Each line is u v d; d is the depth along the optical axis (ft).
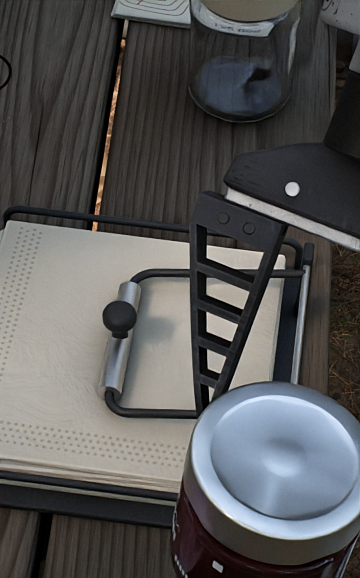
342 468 2.024
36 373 2.805
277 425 2.056
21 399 2.767
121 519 2.700
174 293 2.933
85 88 3.410
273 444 2.034
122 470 2.677
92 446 2.707
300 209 2.052
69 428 2.730
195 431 2.032
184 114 3.366
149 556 2.668
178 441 2.718
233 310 2.120
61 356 2.831
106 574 2.644
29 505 2.712
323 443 2.046
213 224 2.091
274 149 2.061
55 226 3.033
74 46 3.497
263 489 1.989
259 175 2.062
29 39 3.508
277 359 2.930
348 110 2.000
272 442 2.037
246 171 2.068
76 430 2.728
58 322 2.881
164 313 2.901
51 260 2.977
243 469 2.005
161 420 2.746
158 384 2.796
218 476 1.992
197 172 3.256
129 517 2.701
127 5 3.565
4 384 2.787
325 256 3.116
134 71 3.449
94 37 3.518
